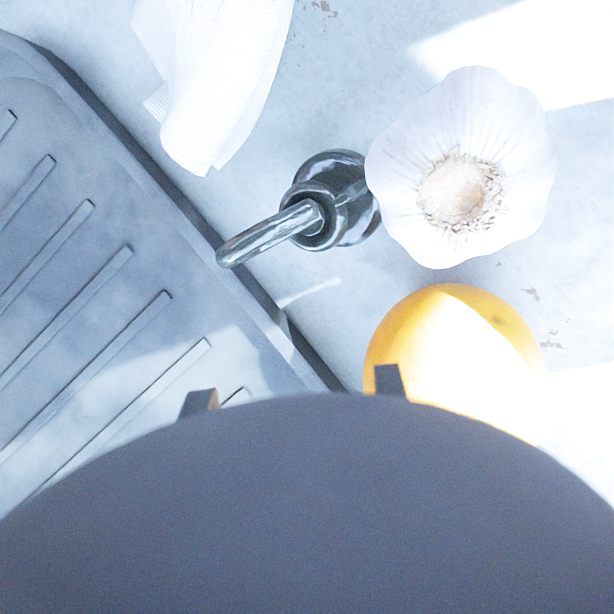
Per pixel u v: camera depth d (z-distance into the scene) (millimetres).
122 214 281
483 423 56
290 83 242
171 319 283
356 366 257
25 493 340
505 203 150
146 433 55
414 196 153
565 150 209
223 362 276
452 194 152
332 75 235
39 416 324
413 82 223
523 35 206
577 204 211
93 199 286
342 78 234
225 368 277
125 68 271
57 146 287
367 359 202
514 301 226
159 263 279
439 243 157
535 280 221
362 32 227
